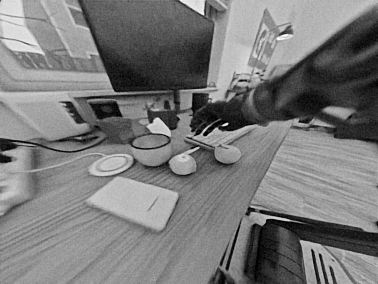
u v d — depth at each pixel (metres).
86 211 0.180
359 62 0.062
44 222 0.165
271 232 0.431
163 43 0.397
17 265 0.126
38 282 0.115
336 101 0.089
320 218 0.753
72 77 0.495
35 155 0.324
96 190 0.215
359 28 0.057
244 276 0.388
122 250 0.137
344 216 0.764
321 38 1.695
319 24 1.646
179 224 0.162
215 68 1.028
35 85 0.435
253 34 1.104
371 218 0.752
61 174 0.255
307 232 0.389
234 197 0.201
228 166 0.278
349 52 0.065
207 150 0.346
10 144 0.292
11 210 0.181
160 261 0.128
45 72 0.440
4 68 0.380
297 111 0.109
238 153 0.254
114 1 0.275
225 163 0.274
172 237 0.149
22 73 0.407
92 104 0.376
